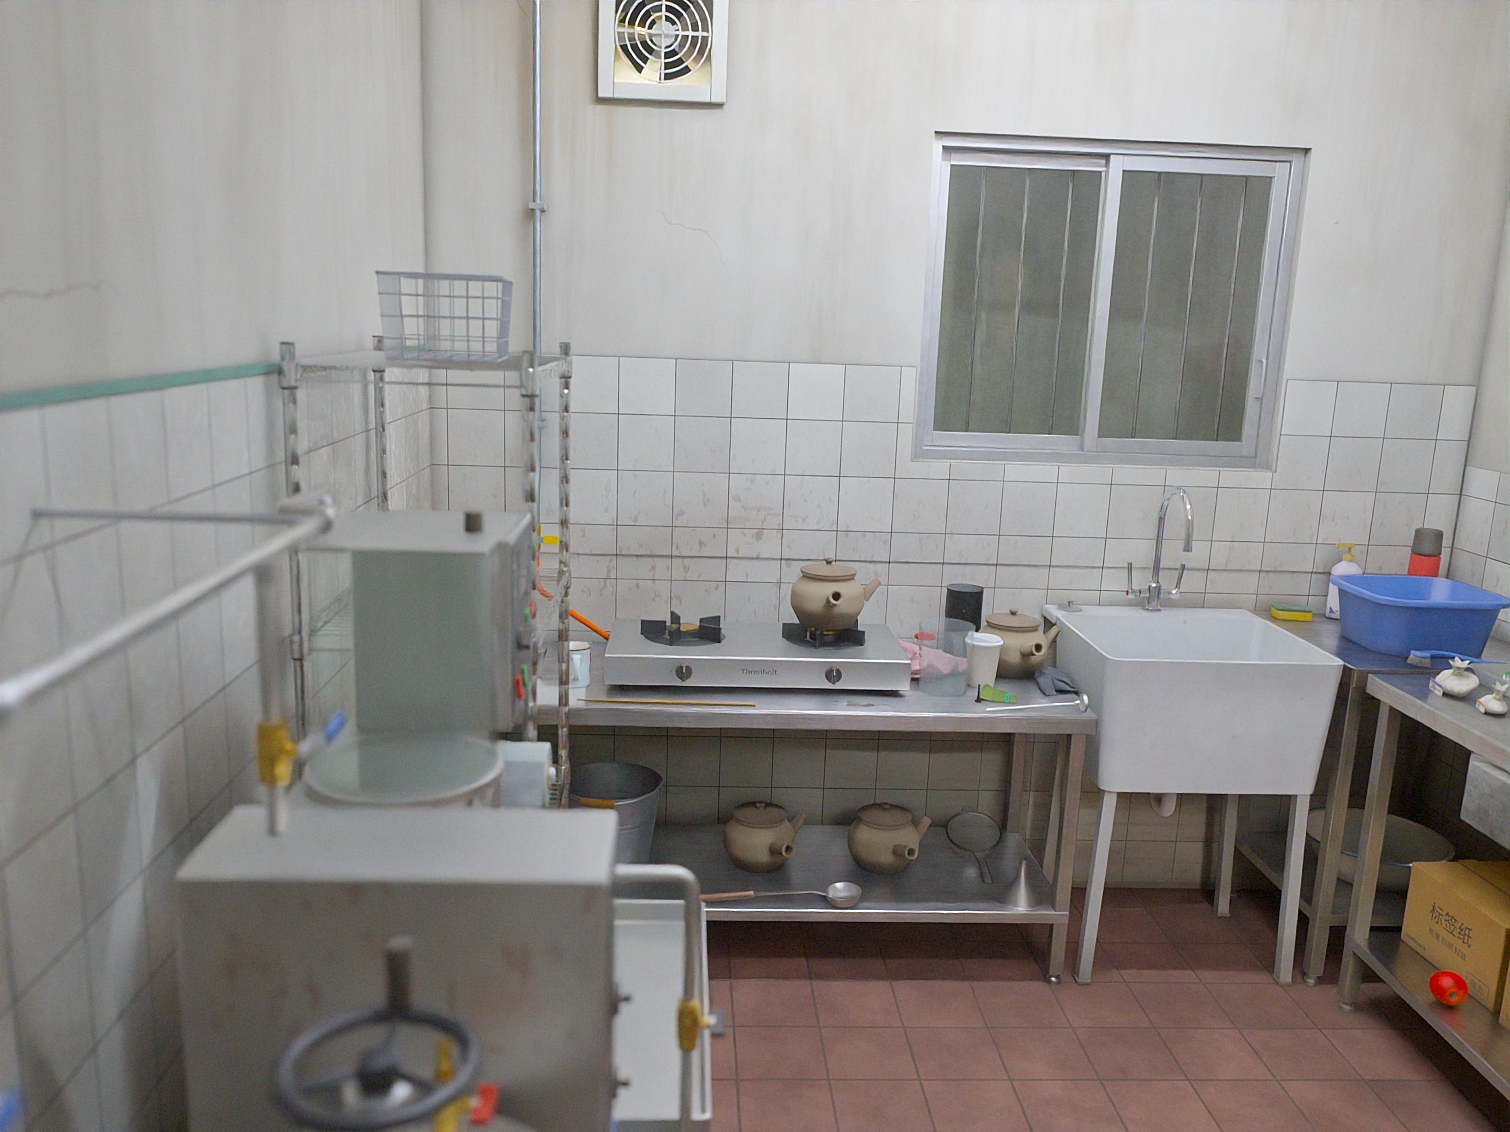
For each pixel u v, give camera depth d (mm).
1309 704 2899
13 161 1219
